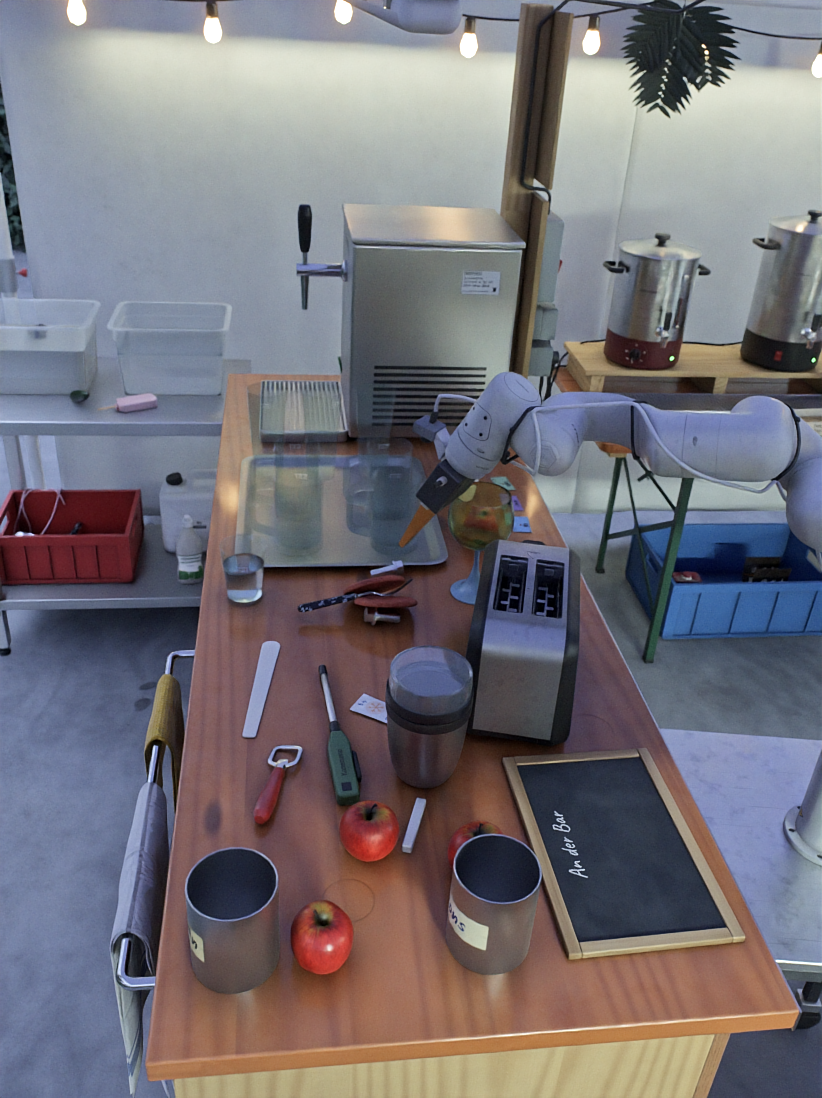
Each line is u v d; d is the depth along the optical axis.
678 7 2.707
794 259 2.781
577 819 1.181
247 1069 0.917
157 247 3.021
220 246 3.042
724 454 1.187
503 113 2.942
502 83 2.898
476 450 1.308
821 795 1.380
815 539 1.175
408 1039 0.930
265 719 1.315
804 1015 1.979
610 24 2.859
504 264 1.937
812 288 2.802
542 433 1.250
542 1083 1.027
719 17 2.736
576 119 2.978
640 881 1.104
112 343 3.157
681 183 3.117
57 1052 1.870
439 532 1.760
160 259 3.040
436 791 1.217
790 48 2.950
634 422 1.286
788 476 1.285
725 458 1.188
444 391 2.060
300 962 0.967
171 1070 0.904
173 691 1.485
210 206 2.977
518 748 1.294
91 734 2.641
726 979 1.008
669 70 2.802
